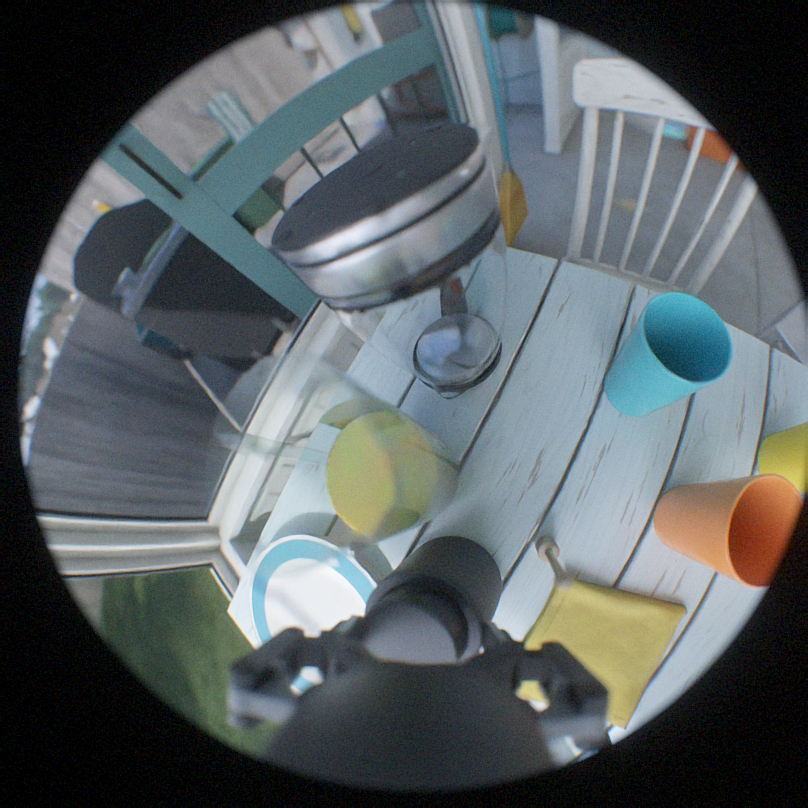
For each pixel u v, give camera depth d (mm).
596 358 261
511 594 223
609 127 1262
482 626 137
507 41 1168
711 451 190
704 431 198
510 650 97
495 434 278
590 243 1073
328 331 576
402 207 103
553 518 233
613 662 161
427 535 269
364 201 112
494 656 85
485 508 259
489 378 298
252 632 299
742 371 192
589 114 287
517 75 1423
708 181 901
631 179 1088
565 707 55
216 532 531
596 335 268
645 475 212
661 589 172
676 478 199
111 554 291
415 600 134
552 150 1320
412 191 99
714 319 133
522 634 205
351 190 130
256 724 51
